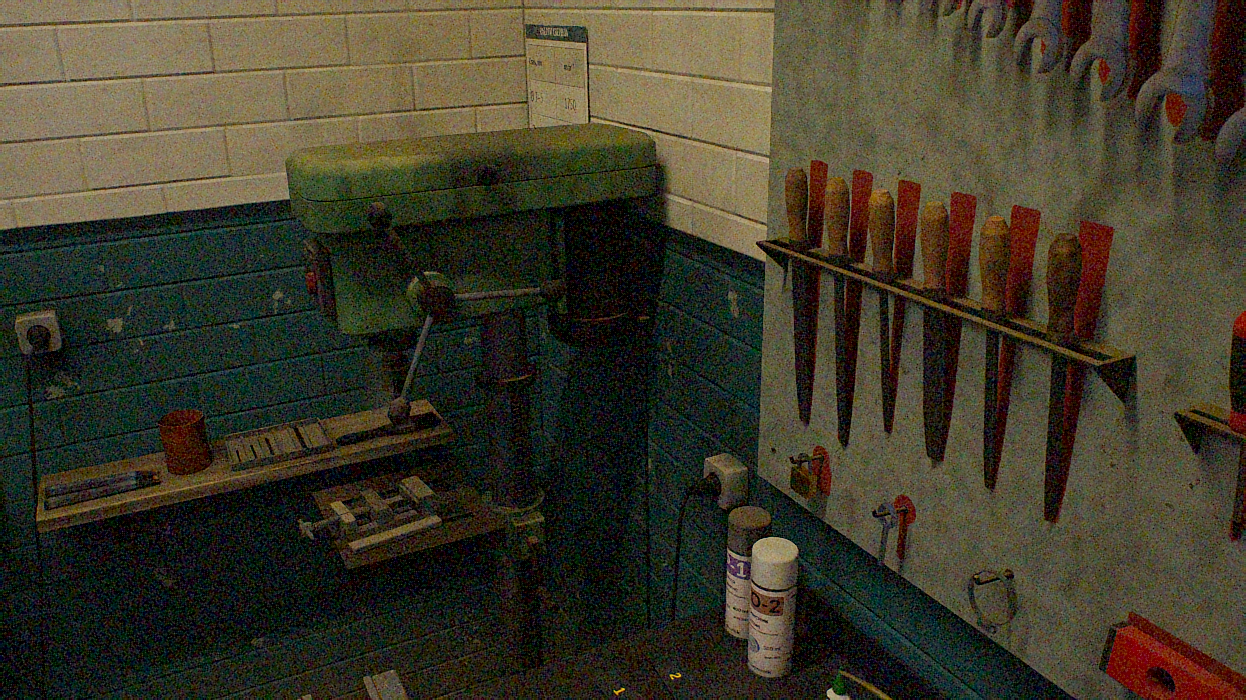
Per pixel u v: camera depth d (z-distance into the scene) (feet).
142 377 6.377
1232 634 2.753
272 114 6.256
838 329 4.004
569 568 7.970
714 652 4.720
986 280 3.153
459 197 4.793
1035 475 3.308
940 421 3.626
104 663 6.839
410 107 6.650
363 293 4.846
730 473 5.131
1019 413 3.324
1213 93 2.426
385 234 4.800
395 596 7.780
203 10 5.886
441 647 8.140
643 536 6.546
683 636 4.843
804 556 4.855
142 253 6.144
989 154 3.244
